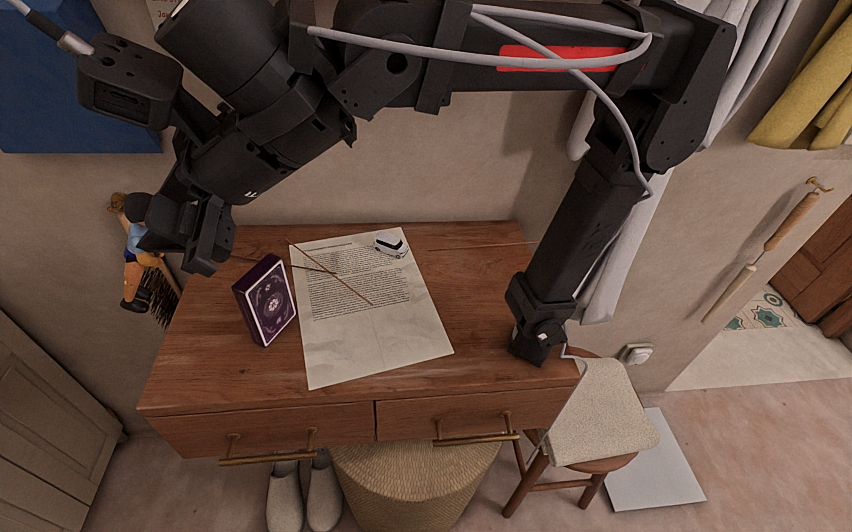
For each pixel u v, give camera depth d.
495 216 0.839
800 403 1.543
